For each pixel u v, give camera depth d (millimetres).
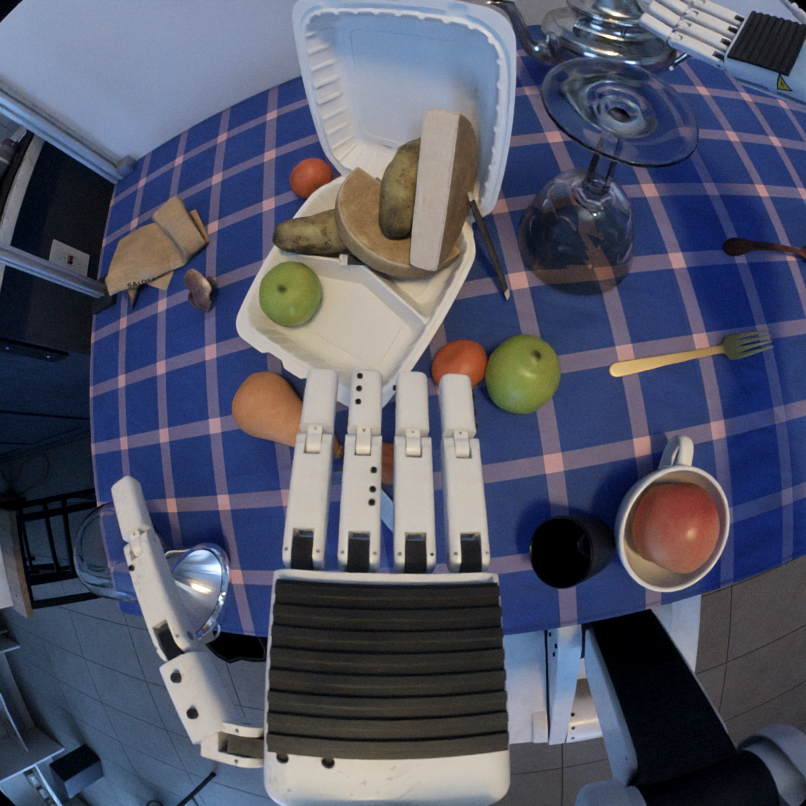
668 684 311
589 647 458
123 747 1364
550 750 963
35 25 180
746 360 319
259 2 317
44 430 1315
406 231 327
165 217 428
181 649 109
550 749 964
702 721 238
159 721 1303
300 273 362
